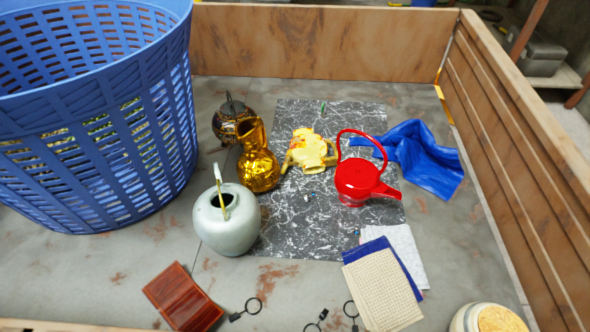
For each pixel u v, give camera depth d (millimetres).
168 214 912
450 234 863
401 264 758
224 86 1355
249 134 801
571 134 1983
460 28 1162
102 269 800
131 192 797
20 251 834
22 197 695
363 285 741
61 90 509
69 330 423
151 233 869
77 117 568
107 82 555
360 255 789
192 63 1376
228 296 753
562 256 641
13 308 736
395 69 1326
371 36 1233
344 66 1333
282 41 1274
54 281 779
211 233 701
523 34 1824
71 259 818
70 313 728
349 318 718
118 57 1076
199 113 1230
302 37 1256
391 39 1236
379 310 709
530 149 746
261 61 1345
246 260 814
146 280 780
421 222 890
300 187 973
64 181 669
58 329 424
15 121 515
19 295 756
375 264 755
